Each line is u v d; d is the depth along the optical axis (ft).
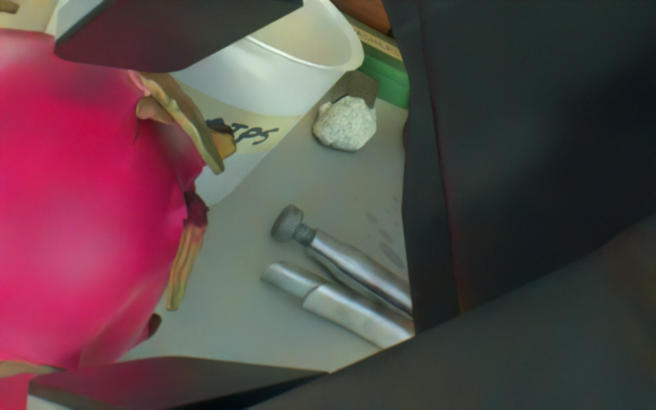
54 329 0.369
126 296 0.409
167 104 0.460
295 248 0.927
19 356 0.352
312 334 0.792
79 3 0.293
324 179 1.163
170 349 0.643
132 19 0.279
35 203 0.363
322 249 0.899
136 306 0.437
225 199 0.925
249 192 0.978
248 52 0.703
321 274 0.911
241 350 0.699
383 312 0.829
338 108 1.302
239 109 0.742
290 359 0.732
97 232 0.386
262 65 0.717
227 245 0.840
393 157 1.454
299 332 0.781
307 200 1.063
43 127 0.386
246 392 0.202
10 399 0.360
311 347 0.771
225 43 0.319
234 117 0.747
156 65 0.343
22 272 0.352
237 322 0.732
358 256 0.908
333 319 0.816
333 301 0.807
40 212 0.364
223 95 0.726
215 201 0.873
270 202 0.990
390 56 1.777
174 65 0.346
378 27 2.125
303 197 1.064
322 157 1.234
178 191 0.463
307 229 0.908
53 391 0.231
